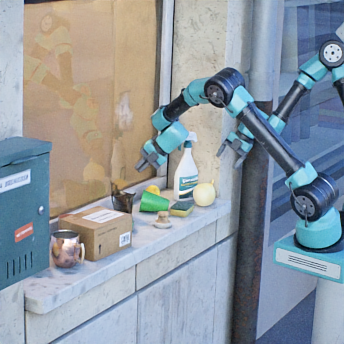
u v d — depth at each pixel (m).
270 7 3.528
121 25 4.022
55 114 4.303
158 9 3.532
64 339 2.785
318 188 2.954
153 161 3.323
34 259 2.380
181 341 3.524
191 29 3.546
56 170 4.369
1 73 2.336
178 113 3.216
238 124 3.702
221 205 3.537
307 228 3.006
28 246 2.347
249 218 3.743
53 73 4.260
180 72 3.610
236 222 3.844
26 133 4.414
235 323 3.883
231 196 3.755
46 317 2.697
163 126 3.285
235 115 2.999
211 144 3.608
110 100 4.133
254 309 3.856
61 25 4.182
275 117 3.404
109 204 3.372
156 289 3.268
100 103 4.163
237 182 3.786
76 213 2.989
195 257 3.549
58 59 4.229
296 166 2.970
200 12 3.512
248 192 3.718
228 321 3.909
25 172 2.283
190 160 3.544
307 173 2.962
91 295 2.906
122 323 3.091
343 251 3.049
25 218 2.317
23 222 2.312
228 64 3.530
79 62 4.174
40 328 2.678
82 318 2.879
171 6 3.542
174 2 3.564
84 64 4.163
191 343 3.609
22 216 2.304
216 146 3.599
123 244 2.992
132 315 3.144
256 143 3.659
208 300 3.686
